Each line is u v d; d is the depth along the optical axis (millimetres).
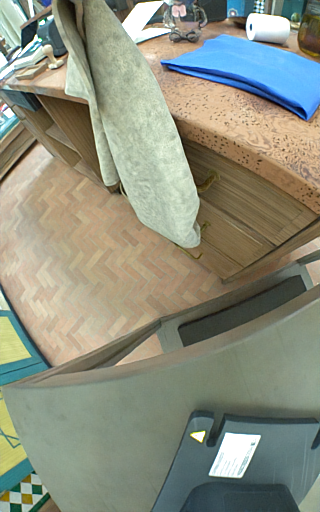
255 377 103
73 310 1061
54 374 171
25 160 1656
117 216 1220
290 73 182
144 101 153
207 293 984
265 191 211
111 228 1198
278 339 108
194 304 976
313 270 916
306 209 183
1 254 1305
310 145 149
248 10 1646
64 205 1329
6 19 645
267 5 1475
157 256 1092
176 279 1034
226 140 170
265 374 102
